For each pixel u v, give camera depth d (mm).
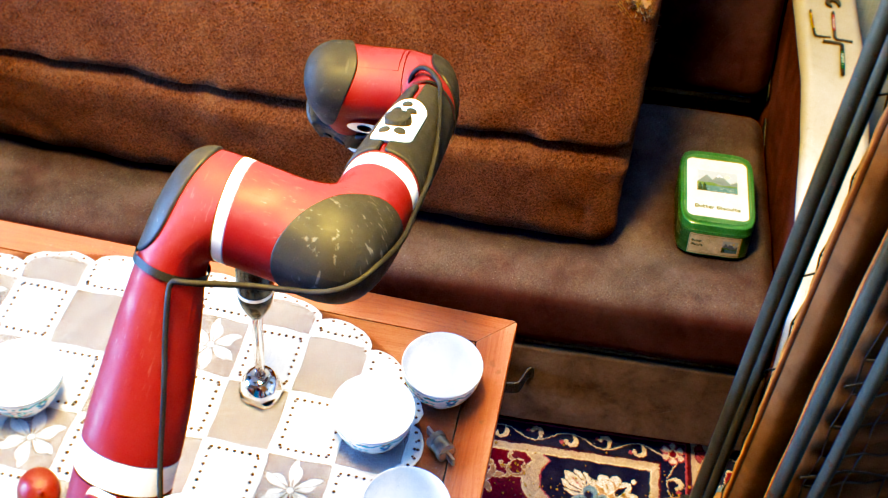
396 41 2179
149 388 1360
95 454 1378
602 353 2440
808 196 1756
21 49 2326
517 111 2220
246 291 1799
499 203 2343
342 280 1312
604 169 2281
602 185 2306
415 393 1912
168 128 2377
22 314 2042
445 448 1876
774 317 1999
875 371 1698
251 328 2048
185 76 2282
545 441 2585
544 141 2268
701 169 2469
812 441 1901
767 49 2681
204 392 1953
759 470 2133
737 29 2666
